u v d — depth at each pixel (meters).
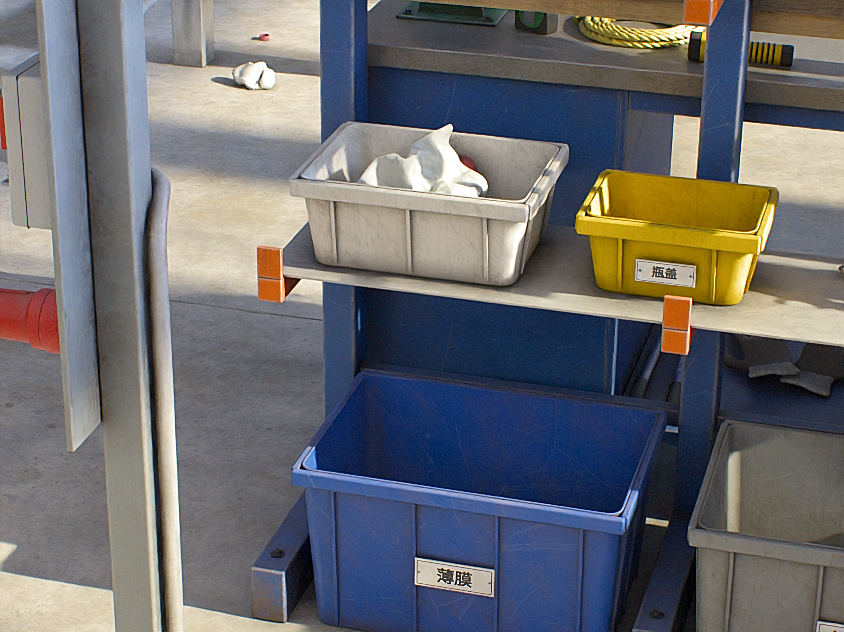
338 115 3.332
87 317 2.449
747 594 3.046
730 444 3.325
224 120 5.585
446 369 3.606
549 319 3.509
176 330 4.335
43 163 2.360
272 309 4.439
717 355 3.317
